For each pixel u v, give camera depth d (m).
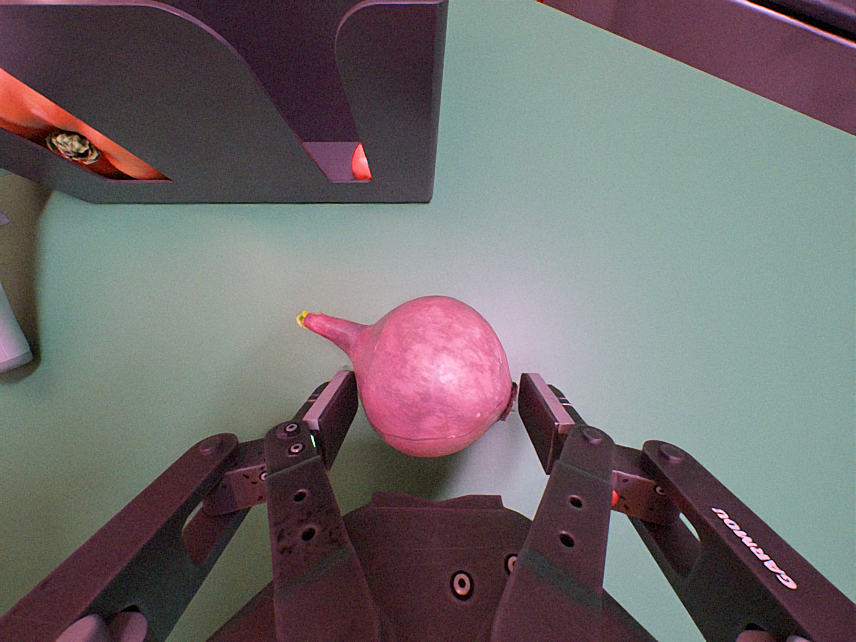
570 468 0.064
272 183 0.155
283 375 0.165
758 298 0.169
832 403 0.161
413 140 0.122
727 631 0.052
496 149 0.183
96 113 0.107
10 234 0.177
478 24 0.196
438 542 0.054
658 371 0.164
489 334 0.110
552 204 0.178
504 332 0.167
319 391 0.112
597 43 0.194
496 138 0.184
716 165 0.181
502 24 0.196
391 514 0.059
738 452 0.158
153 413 0.162
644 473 0.074
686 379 0.163
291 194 0.166
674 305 0.169
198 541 0.071
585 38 0.194
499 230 0.176
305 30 0.119
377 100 0.102
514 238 0.175
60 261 0.174
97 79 0.094
